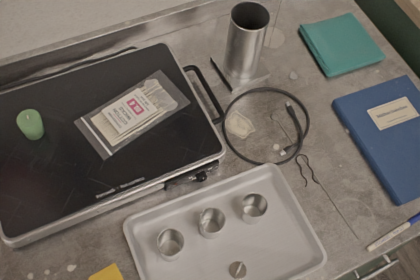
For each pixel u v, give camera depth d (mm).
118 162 860
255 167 898
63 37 972
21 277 790
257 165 929
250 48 933
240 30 896
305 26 1105
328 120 995
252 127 972
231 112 987
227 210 875
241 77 1013
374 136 964
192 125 911
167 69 975
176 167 863
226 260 828
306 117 995
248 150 944
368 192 916
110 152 852
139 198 876
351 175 933
